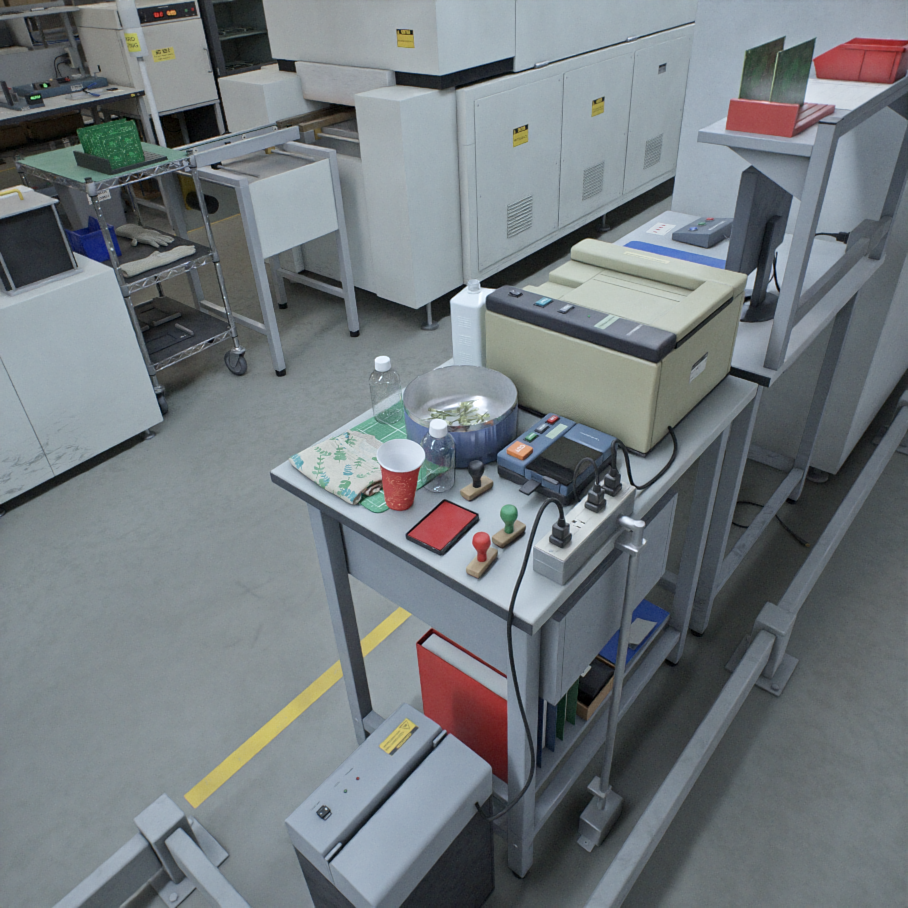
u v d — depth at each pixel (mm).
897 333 2527
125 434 2972
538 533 1219
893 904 1562
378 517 1269
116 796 1836
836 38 1979
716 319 1392
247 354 3671
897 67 1694
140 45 2968
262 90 3487
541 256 4515
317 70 3514
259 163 3331
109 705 2052
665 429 1391
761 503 2604
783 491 2413
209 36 5043
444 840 1279
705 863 1646
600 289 1499
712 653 2099
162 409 3198
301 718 1990
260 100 3530
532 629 1074
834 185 2152
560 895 1606
